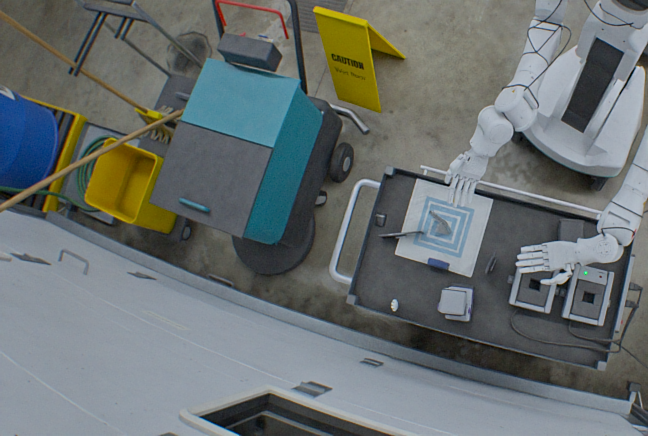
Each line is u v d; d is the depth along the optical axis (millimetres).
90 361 684
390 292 1566
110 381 648
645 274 2415
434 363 1945
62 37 2675
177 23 2694
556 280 1393
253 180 1707
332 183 2483
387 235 1541
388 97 2598
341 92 2523
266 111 1774
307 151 2042
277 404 942
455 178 1430
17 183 2122
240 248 2296
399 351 1952
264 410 929
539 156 2542
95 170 2003
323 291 2356
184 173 1706
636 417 1936
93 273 1373
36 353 591
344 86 2465
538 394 1926
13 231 1371
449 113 2584
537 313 1563
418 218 1623
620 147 2165
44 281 999
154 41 2664
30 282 928
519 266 1539
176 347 1004
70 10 2726
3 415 381
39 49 2653
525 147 2551
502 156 2537
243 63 1791
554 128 2260
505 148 2547
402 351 1952
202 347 1097
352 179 2491
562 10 1421
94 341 787
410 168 2511
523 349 1536
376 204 1616
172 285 1805
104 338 833
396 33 2688
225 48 1717
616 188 2513
